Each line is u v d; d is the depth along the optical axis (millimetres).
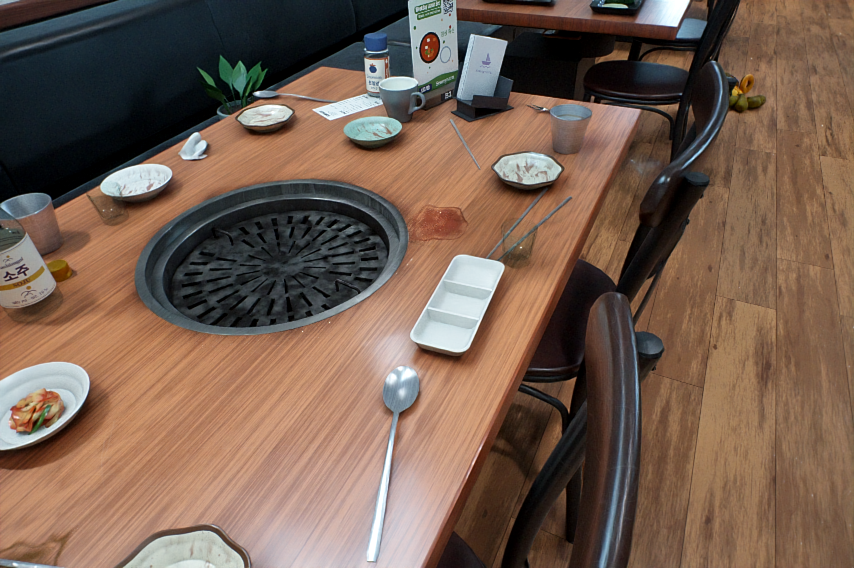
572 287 1176
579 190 932
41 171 1497
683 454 1378
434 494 510
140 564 450
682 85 2071
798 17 4443
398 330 681
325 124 1179
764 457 1365
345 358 647
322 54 2584
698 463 1358
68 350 670
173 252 862
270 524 492
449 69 1270
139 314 718
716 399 1508
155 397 609
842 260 1968
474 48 1130
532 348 672
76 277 784
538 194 926
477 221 867
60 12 1660
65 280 779
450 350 622
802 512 1253
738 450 1383
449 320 675
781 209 2239
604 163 1005
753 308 1786
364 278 836
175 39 1794
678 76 2149
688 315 1770
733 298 1827
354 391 608
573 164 1005
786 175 2454
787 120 2908
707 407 1488
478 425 568
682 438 1415
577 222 856
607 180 957
